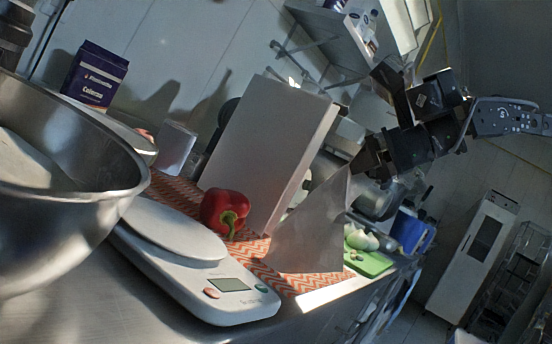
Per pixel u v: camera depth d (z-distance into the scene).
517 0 2.589
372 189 1.474
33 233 0.149
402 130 0.563
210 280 0.379
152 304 0.323
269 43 1.327
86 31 0.777
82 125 0.359
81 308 0.258
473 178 5.253
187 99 1.142
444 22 2.991
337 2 1.245
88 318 0.251
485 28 3.349
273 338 0.426
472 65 4.340
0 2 0.407
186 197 0.763
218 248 0.455
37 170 0.264
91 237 0.197
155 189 0.699
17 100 0.355
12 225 0.136
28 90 0.358
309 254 0.573
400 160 0.528
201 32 1.061
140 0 0.852
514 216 4.255
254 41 1.260
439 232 5.341
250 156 0.838
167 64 1.019
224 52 1.174
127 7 0.833
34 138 0.359
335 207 0.570
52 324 0.219
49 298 0.244
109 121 0.652
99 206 0.185
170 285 0.341
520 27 2.925
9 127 0.351
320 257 0.558
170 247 0.382
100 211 0.189
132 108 0.991
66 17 0.712
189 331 0.312
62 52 0.752
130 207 0.430
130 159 0.311
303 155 0.750
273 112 0.833
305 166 0.794
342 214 0.559
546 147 4.812
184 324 0.319
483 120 0.511
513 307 4.295
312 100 0.775
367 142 0.553
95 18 0.780
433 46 2.993
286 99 0.820
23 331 0.194
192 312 0.329
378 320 2.054
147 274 0.354
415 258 1.797
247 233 0.734
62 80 0.785
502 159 5.100
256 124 0.855
